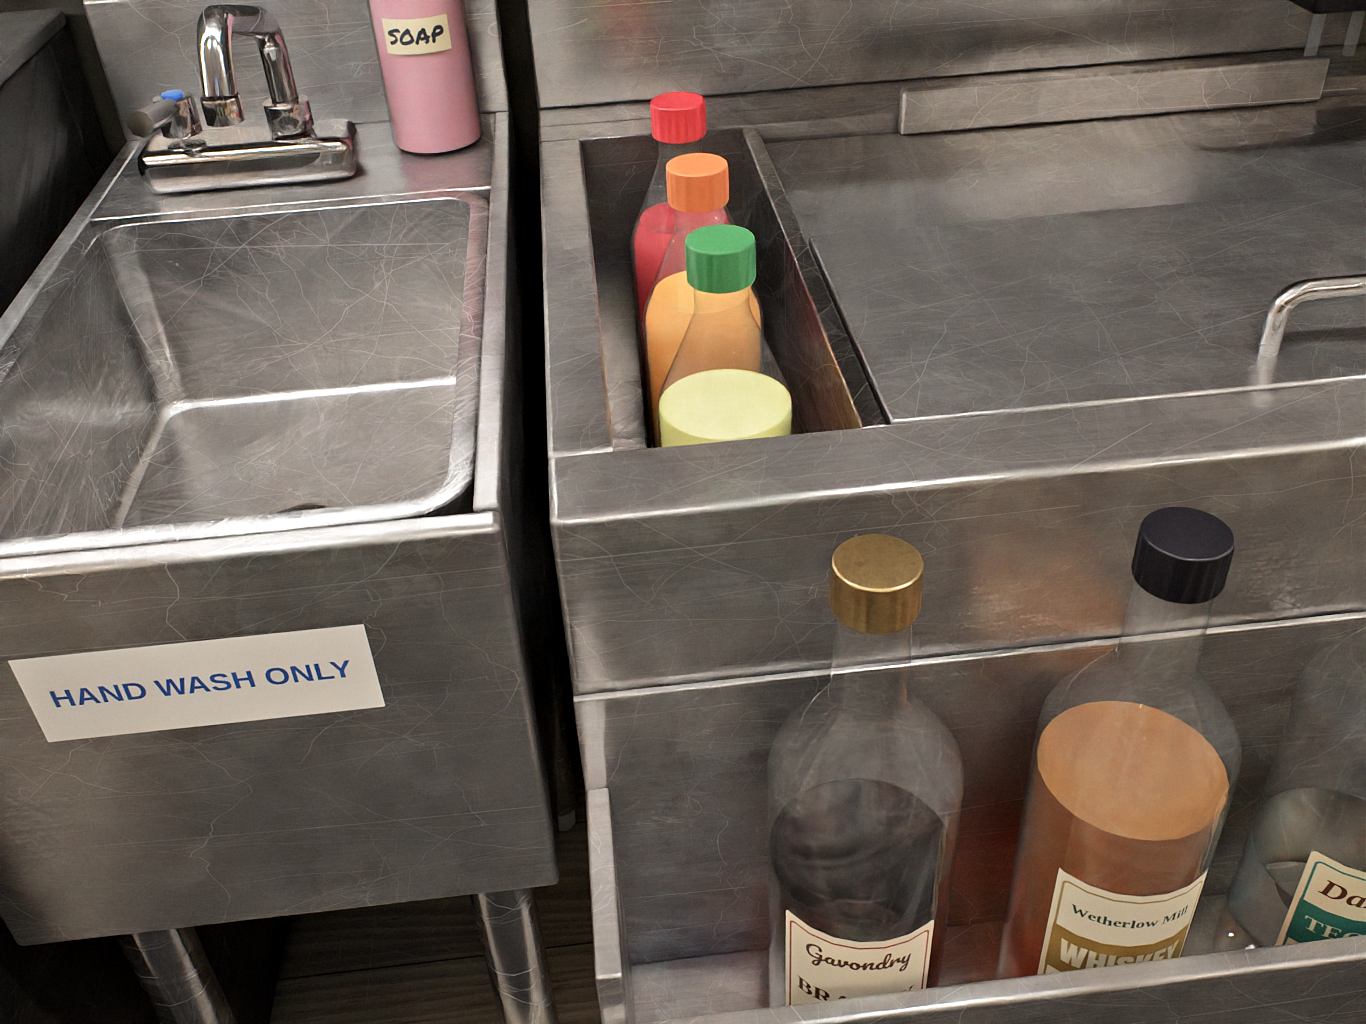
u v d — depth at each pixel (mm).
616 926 548
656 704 583
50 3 881
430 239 821
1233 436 548
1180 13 939
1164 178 810
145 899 633
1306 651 608
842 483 533
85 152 891
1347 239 703
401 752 591
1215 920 705
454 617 546
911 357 620
